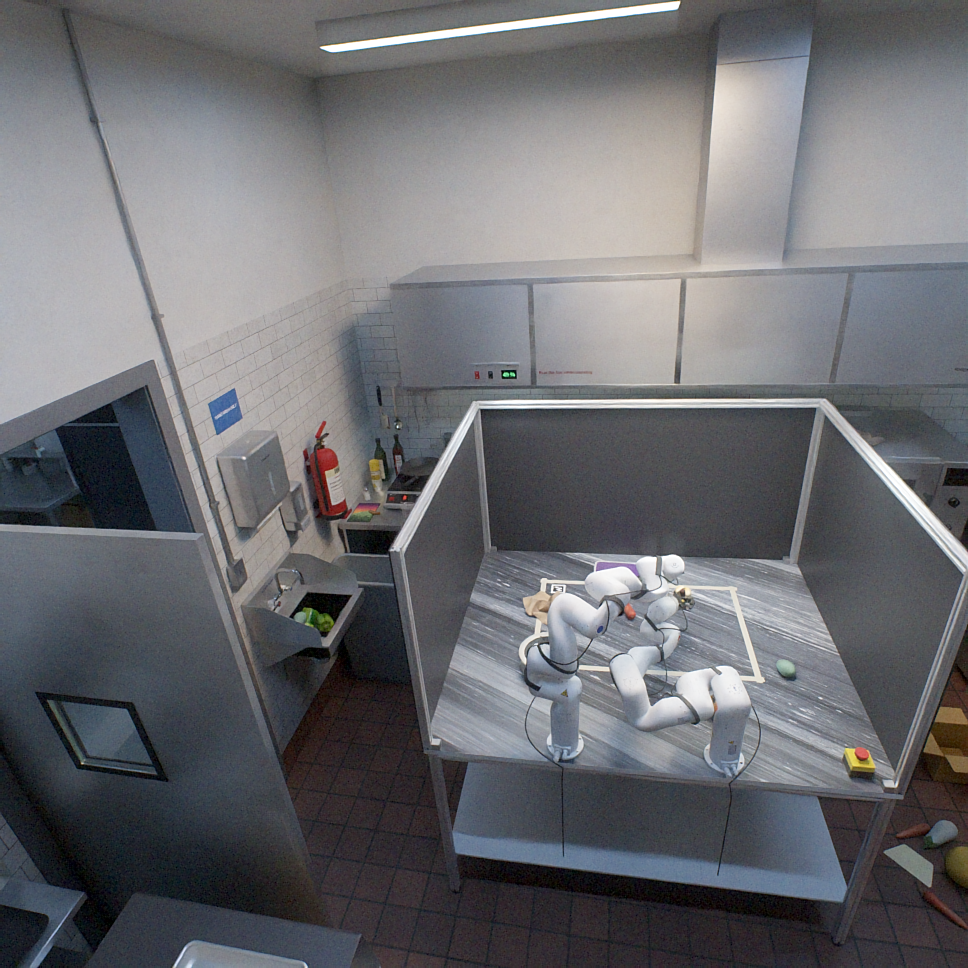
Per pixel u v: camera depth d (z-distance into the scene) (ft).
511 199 10.859
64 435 9.127
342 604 10.121
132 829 5.560
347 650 11.893
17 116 5.351
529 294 9.641
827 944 7.549
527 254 11.239
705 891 8.208
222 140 8.157
